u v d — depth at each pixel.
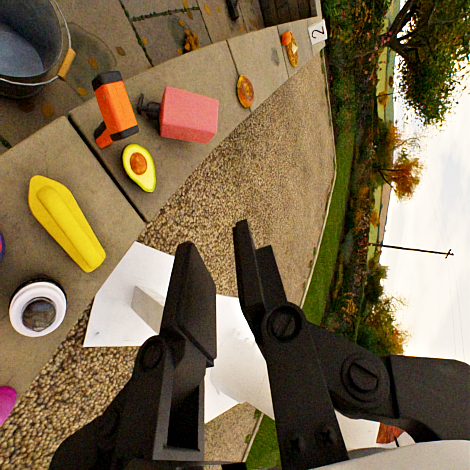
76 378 0.624
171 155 0.447
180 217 1.019
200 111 0.379
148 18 0.775
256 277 0.056
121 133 0.236
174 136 0.414
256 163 1.576
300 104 2.347
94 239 0.295
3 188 0.208
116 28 0.674
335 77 3.749
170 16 0.864
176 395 0.053
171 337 0.056
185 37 0.963
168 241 0.970
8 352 0.221
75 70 0.590
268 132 1.696
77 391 0.626
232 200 1.368
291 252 2.432
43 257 0.256
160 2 0.806
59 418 0.571
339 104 4.550
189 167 0.499
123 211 0.366
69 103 0.595
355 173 8.781
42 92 0.523
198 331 0.064
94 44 0.621
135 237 0.394
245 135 1.414
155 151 0.410
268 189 1.783
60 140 0.258
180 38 0.939
